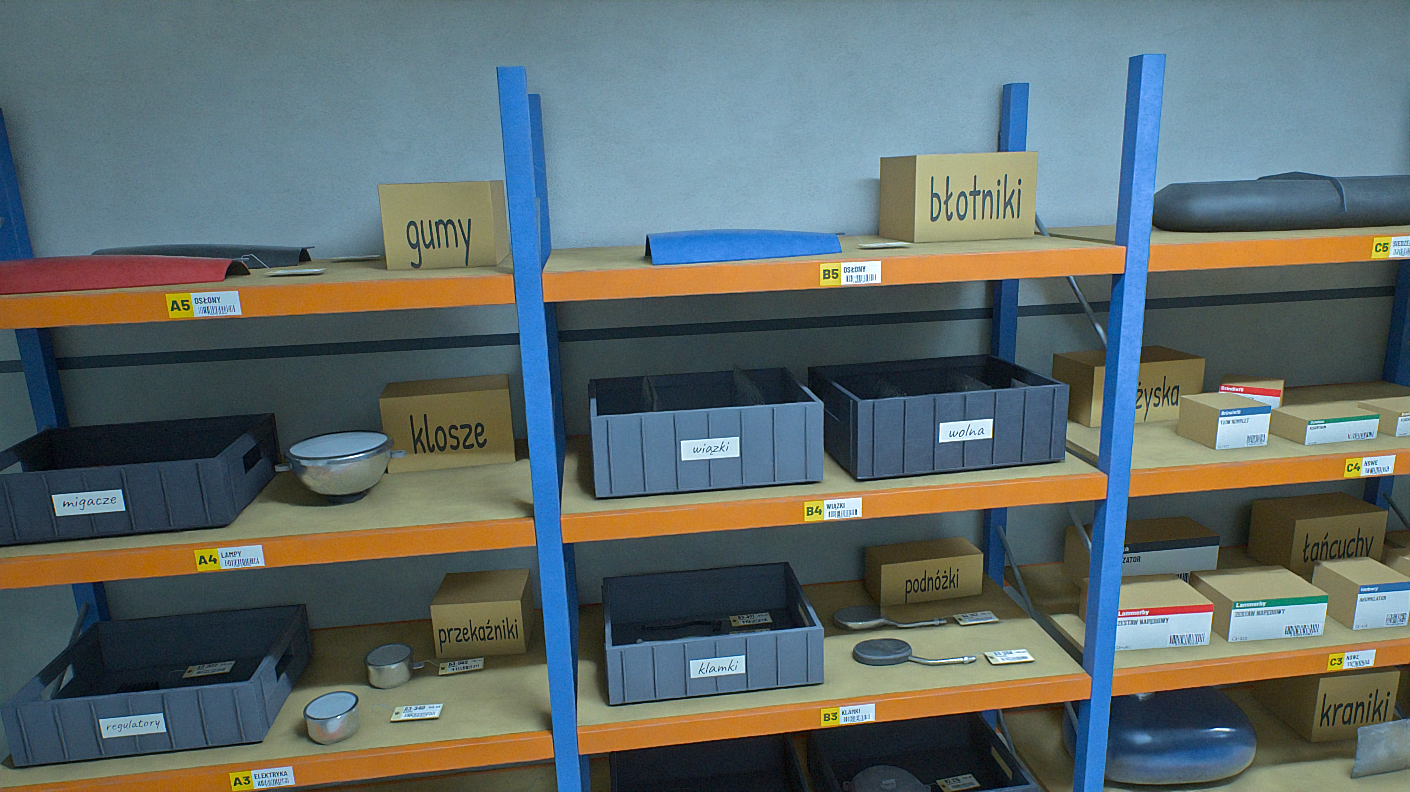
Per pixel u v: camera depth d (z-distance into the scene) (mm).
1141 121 1442
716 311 1950
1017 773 1873
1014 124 1875
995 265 1469
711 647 1636
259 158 1758
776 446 1560
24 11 1647
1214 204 1668
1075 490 1587
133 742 1533
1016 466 1650
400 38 1740
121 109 1706
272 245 1799
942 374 1891
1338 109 2029
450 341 1890
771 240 1507
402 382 1817
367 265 1607
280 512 1542
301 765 1516
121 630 1777
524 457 1801
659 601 1924
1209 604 1762
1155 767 1912
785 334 1983
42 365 1736
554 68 1790
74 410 1823
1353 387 2122
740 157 1879
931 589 1997
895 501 1546
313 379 1871
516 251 1361
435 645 1821
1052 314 2054
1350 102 2028
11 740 1504
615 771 1902
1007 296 1963
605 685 1714
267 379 1859
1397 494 2296
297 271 1457
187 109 1721
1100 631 1661
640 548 2057
